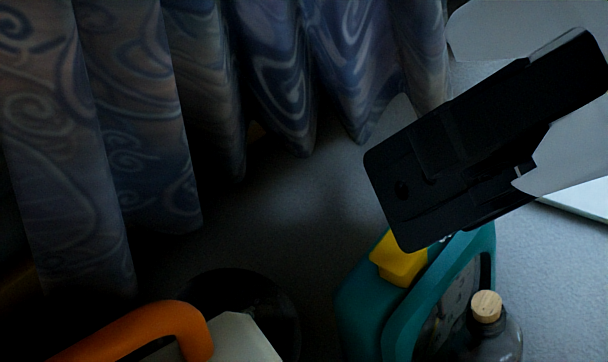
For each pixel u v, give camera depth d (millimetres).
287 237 795
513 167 320
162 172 702
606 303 741
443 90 735
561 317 739
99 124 669
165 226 745
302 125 750
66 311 692
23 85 578
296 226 800
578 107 285
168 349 583
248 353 576
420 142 294
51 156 615
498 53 283
